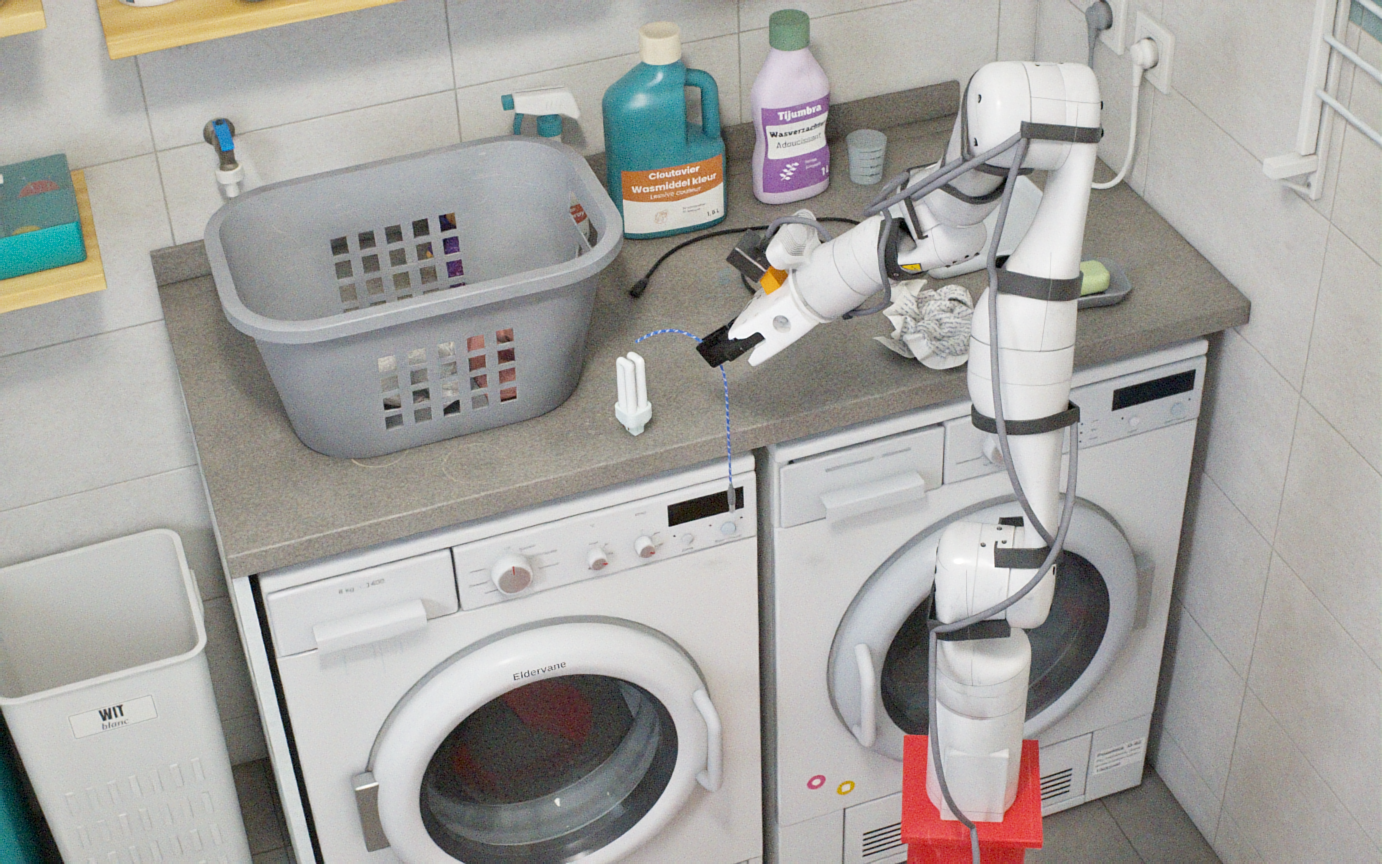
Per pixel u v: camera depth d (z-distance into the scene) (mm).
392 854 2578
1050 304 1703
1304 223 2345
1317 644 2536
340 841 2534
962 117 1706
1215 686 2835
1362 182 2210
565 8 2626
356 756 2458
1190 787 2983
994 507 2568
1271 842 2770
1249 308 2507
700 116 2791
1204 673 2859
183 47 2474
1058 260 1697
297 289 2432
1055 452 1756
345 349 2191
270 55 2524
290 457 2334
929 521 2558
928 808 1979
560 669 2422
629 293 2576
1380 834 2481
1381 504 2323
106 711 2648
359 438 2297
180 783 2769
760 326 2115
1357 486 2365
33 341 2638
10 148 2473
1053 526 1778
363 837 2521
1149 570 2713
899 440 2455
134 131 2519
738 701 2630
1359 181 2216
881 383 2398
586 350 2480
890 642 2601
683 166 2618
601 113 2735
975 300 2530
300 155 2619
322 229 2414
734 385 2408
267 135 2586
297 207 2392
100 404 2729
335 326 2140
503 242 2492
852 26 2789
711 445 2337
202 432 2381
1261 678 2699
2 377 2653
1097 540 2618
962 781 1930
